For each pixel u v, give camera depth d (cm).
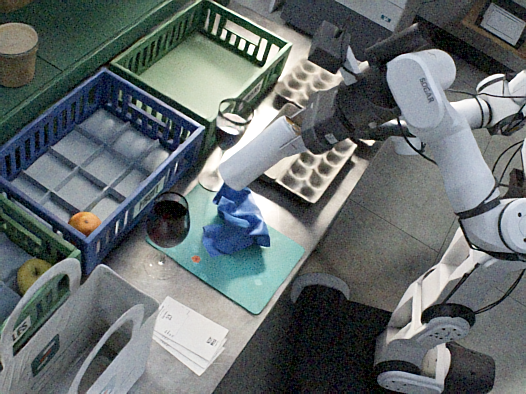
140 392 115.1
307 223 149.4
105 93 150.8
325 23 91.5
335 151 162.8
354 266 245.7
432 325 159.4
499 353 236.0
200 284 132.6
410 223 266.4
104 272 101.0
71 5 153.1
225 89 168.9
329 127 97.7
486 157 305.5
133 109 149.4
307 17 316.8
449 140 88.5
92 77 143.8
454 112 87.2
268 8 337.7
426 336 162.2
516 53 295.1
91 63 145.2
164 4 161.5
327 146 99.6
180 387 117.7
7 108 127.9
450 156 88.8
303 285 215.6
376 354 191.1
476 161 88.6
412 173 285.3
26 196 119.9
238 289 133.7
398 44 90.5
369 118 94.5
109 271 100.0
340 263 245.1
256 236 138.1
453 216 275.1
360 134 140.2
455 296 155.4
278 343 217.8
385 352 182.9
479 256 144.6
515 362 235.0
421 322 164.6
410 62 86.1
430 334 161.2
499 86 142.1
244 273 136.5
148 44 158.8
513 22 309.8
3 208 119.5
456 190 89.3
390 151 290.6
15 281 120.1
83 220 125.5
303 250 143.9
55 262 122.3
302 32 331.2
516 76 140.7
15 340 109.1
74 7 152.8
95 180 139.6
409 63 86.2
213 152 156.0
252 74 175.3
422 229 265.9
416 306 171.1
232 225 134.3
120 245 133.7
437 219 271.6
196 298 130.4
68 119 143.8
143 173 144.7
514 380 229.7
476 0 315.3
